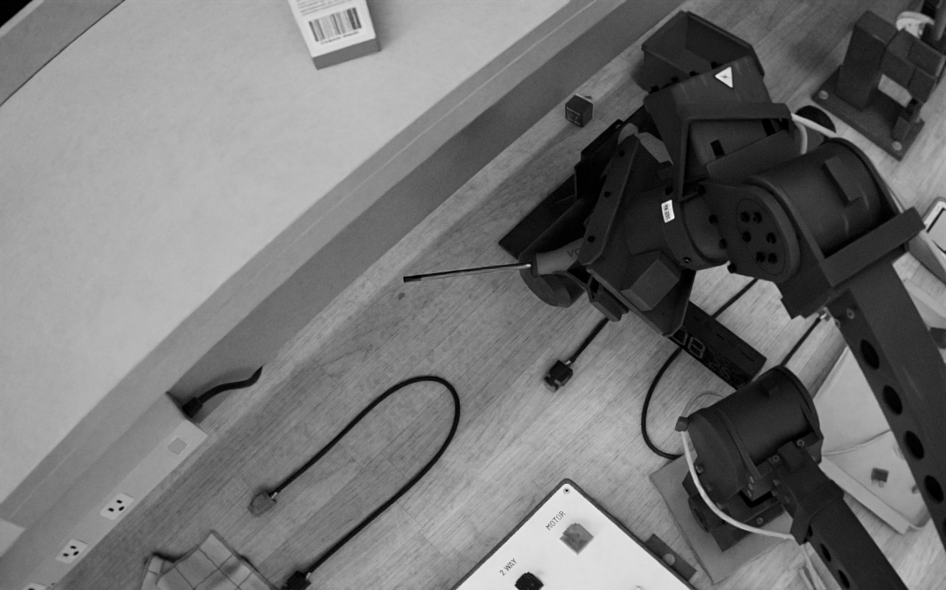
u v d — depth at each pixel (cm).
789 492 52.2
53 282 31.9
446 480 76.3
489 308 84.4
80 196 34.1
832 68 94.4
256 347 76.6
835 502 50.3
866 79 83.7
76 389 29.1
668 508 70.9
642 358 79.4
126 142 35.3
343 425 80.4
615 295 48.7
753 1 101.9
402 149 33.8
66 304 31.2
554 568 65.0
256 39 37.2
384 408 80.7
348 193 33.0
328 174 32.2
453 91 33.7
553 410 78.2
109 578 75.2
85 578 75.4
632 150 50.3
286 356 85.1
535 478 75.2
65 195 34.3
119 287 31.2
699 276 82.8
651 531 71.1
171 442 68.0
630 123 64.5
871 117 88.2
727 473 56.4
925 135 87.5
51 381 29.5
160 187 33.4
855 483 67.3
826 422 72.7
